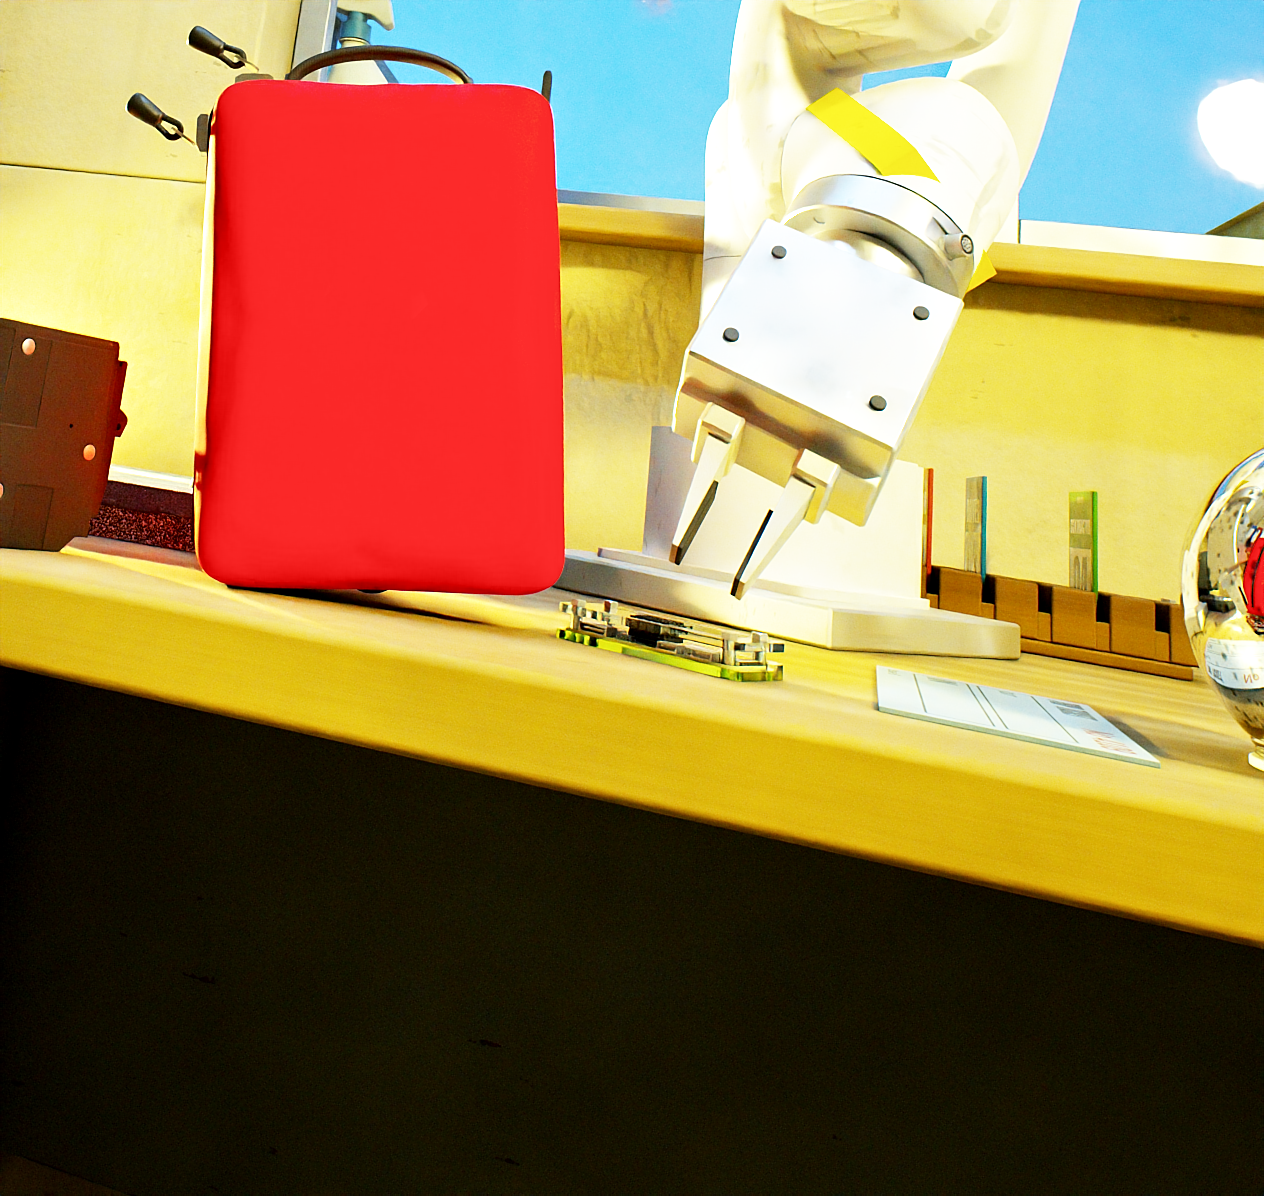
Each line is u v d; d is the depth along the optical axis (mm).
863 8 620
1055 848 345
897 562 723
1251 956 805
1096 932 829
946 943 849
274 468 489
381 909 945
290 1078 931
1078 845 344
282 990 948
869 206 559
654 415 1023
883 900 864
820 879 877
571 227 1032
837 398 509
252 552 483
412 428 491
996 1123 817
